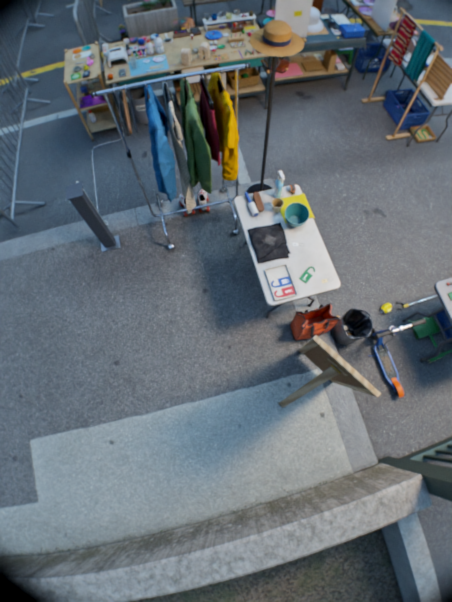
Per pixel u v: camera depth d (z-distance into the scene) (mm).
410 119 3774
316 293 2274
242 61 3283
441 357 2850
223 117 2017
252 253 2377
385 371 2744
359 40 3474
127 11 4203
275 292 2259
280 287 2278
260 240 2368
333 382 2586
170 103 1863
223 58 3225
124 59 3218
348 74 3938
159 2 4168
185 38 3375
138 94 3704
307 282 2300
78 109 3298
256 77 3643
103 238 2910
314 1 4595
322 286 2291
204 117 2184
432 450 2397
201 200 3186
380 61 4201
